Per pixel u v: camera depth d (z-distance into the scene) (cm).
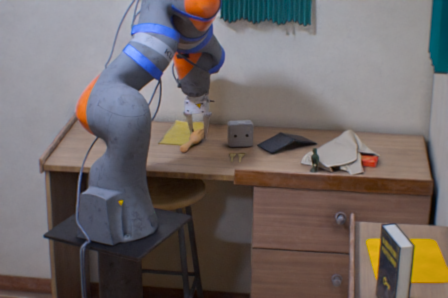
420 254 270.8
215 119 377.2
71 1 367.1
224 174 332.5
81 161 341.1
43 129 386.2
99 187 301.5
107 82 298.3
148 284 405.0
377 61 362.6
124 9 366.0
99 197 296.2
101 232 300.1
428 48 327.4
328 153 342.7
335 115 371.5
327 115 371.9
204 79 344.9
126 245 300.9
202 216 391.7
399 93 365.9
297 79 368.3
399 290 237.1
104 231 299.5
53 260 351.8
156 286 404.9
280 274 342.2
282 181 329.5
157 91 375.8
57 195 351.6
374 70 363.9
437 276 259.1
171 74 372.9
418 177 332.3
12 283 411.5
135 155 297.0
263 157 346.9
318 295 343.5
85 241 302.8
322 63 365.2
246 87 371.5
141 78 303.0
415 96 365.6
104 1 365.8
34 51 375.4
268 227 336.5
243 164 340.7
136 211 303.9
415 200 327.5
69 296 374.7
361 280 257.5
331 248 336.7
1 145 390.6
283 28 362.2
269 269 342.0
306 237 336.3
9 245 405.9
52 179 344.1
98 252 314.2
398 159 347.0
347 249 336.2
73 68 376.2
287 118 374.0
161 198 348.7
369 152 344.0
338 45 362.1
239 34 364.7
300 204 332.4
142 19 303.2
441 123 328.2
